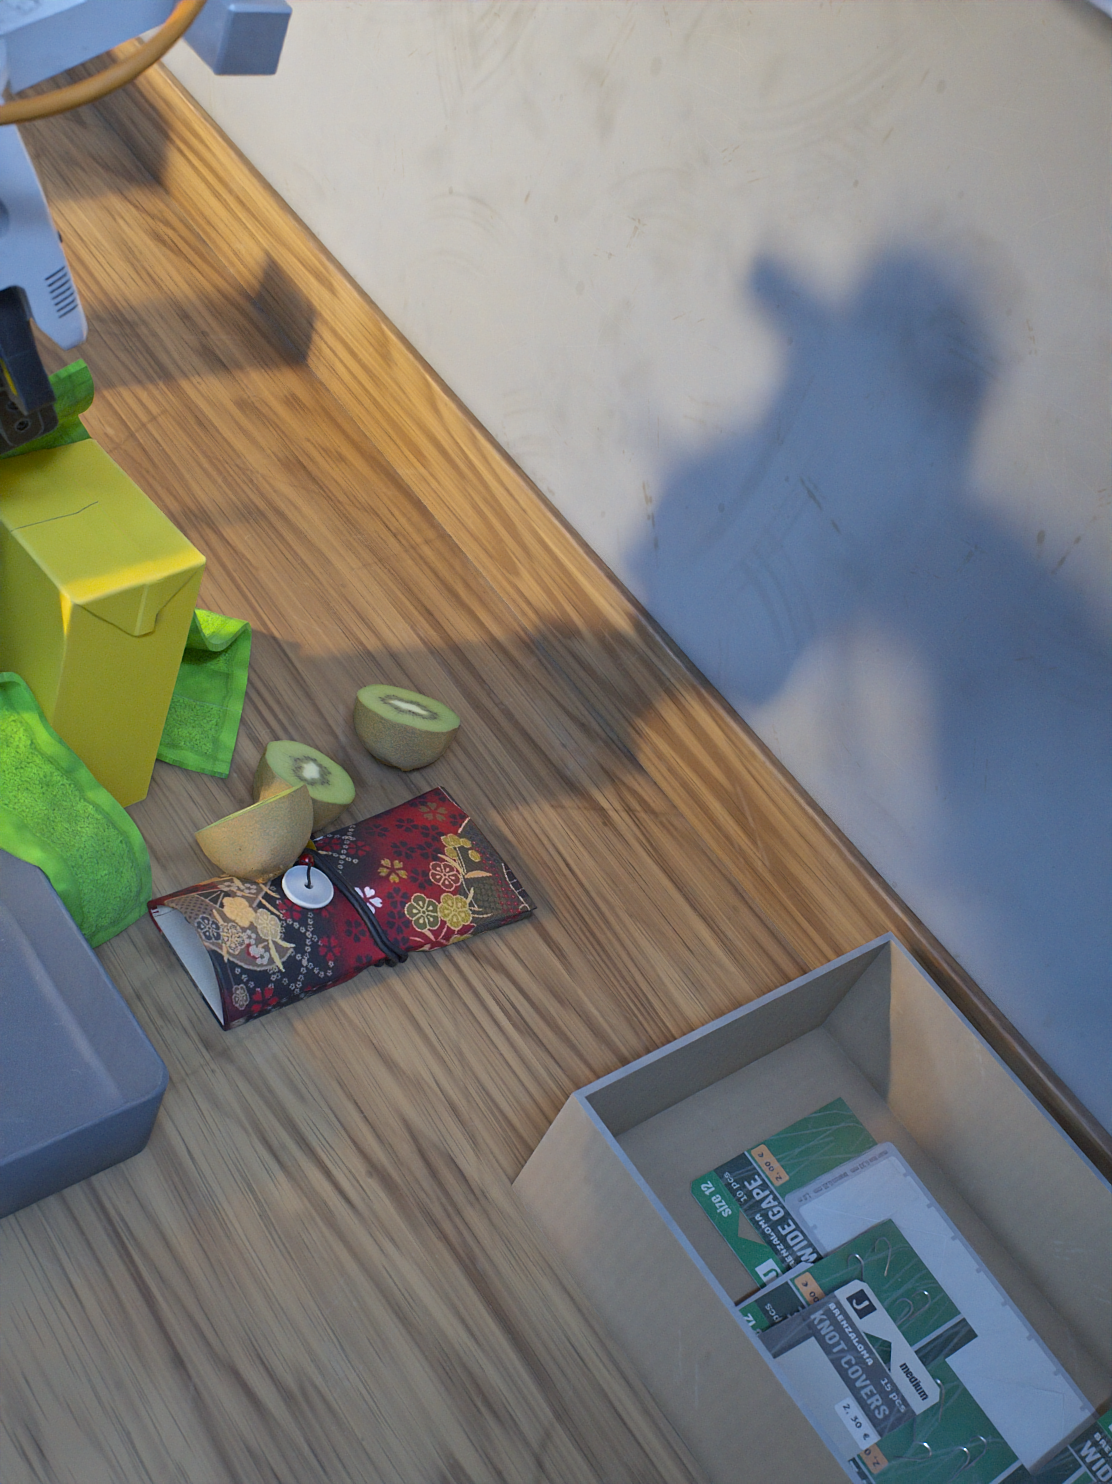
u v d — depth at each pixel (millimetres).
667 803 977
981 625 786
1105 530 723
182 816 848
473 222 996
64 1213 685
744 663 913
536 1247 748
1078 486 728
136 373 1088
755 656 905
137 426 1051
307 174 1115
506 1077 805
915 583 809
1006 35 701
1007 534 762
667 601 948
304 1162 738
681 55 840
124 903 775
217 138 1176
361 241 1087
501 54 941
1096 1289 792
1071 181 695
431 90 996
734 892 945
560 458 988
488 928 860
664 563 942
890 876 869
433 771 930
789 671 888
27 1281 661
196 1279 685
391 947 815
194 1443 640
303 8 1073
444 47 977
